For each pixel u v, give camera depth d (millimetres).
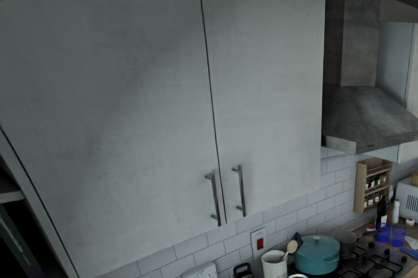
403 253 2046
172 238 901
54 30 537
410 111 1657
